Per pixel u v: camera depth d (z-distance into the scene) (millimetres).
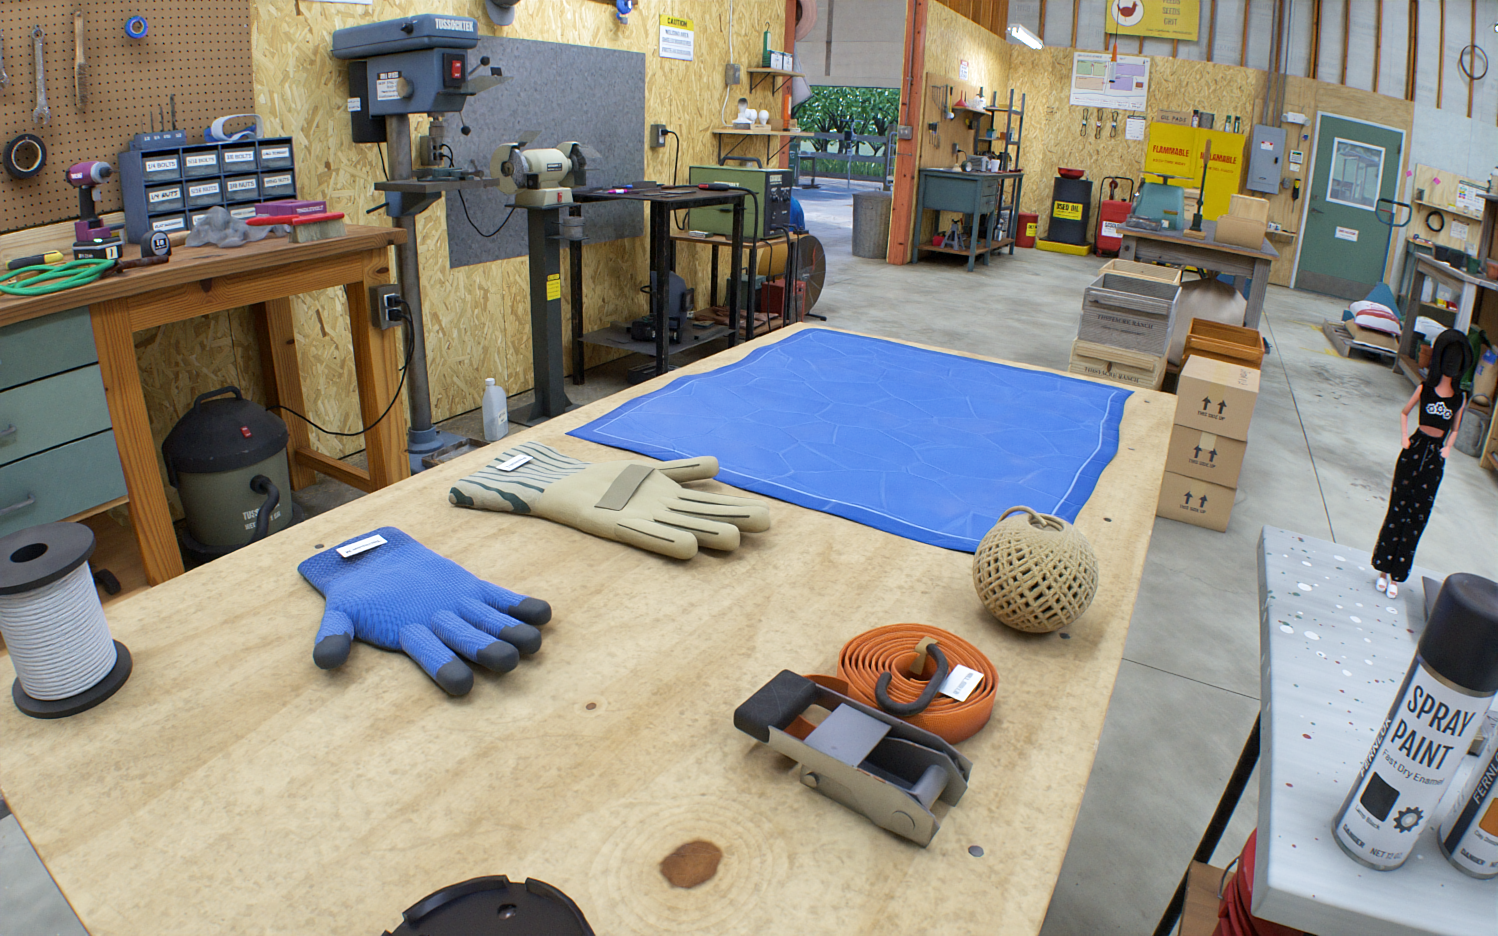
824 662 499
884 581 591
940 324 5274
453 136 2976
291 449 2610
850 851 363
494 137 3148
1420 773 403
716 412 916
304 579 563
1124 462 822
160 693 436
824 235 9383
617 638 516
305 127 2455
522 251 3448
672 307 3783
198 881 320
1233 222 3274
